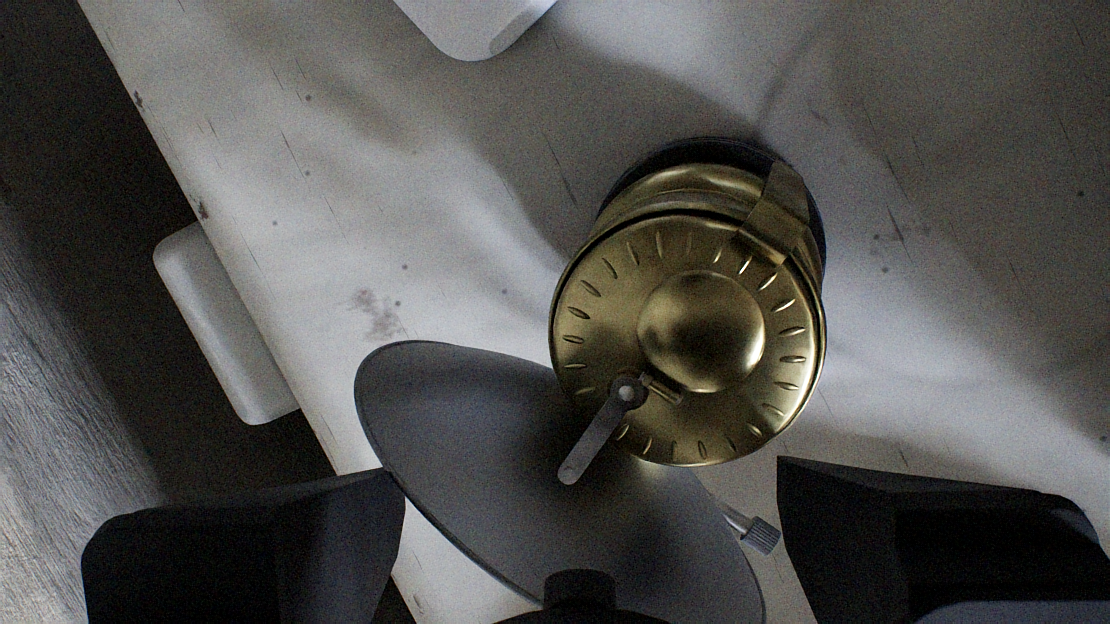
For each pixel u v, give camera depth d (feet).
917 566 0.712
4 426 1.512
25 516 1.485
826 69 1.171
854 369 1.231
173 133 1.277
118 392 1.720
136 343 1.797
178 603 0.754
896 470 1.248
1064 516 0.722
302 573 0.794
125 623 0.759
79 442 1.614
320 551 0.821
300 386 1.325
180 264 1.375
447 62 1.218
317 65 1.236
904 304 1.210
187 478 1.777
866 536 0.784
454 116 1.229
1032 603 0.688
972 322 1.205
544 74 1.208
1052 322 1.195
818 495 0.868
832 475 0.838
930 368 1.221
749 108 1.189
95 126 1.919
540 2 1.148
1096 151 1.156
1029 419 1.219
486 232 1.251
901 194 1.187
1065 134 1.156
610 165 1.219
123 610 0.756
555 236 1.242
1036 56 1.144
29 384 1.576
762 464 1.266
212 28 1.243
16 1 1.869
